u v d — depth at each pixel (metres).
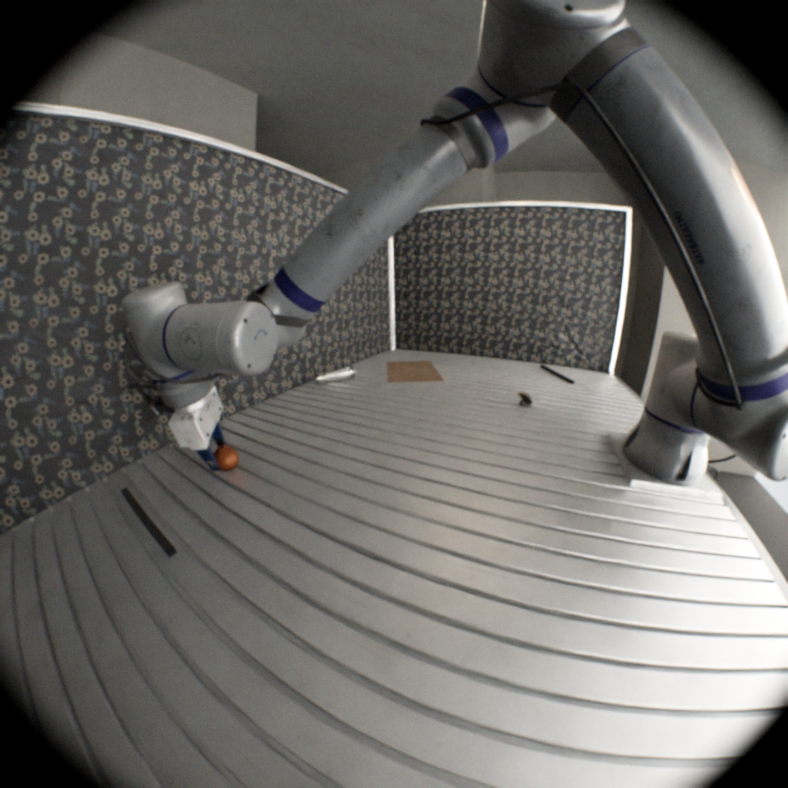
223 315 0.287
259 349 0.330
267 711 0.158
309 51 0.694
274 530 0.381
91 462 0.426
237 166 0.595
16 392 0.269
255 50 0.618
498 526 0.386
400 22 0.568
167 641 0.197
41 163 0.190
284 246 0.849
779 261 0.857
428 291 1.506
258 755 0.119
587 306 1.164
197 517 0.404
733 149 0.698
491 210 1.190
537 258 1.190
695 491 0.367
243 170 0.617
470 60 0.777
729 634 0.150
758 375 0.181
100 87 0.355
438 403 0.858
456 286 1.427
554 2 0.079
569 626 0.227
